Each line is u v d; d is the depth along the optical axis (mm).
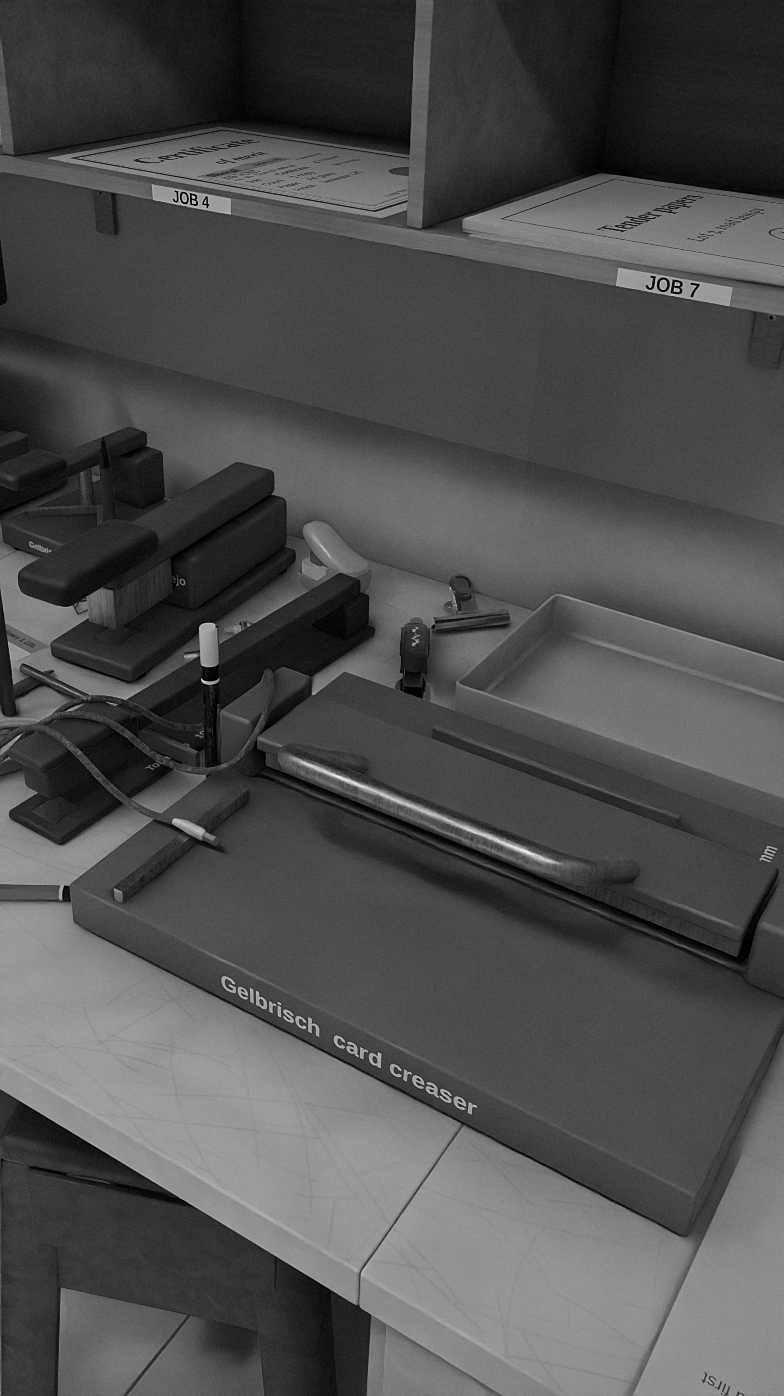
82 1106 737
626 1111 698
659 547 1165
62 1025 787
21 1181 1157
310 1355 1185
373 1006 755
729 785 968
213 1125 728
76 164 961
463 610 1229
